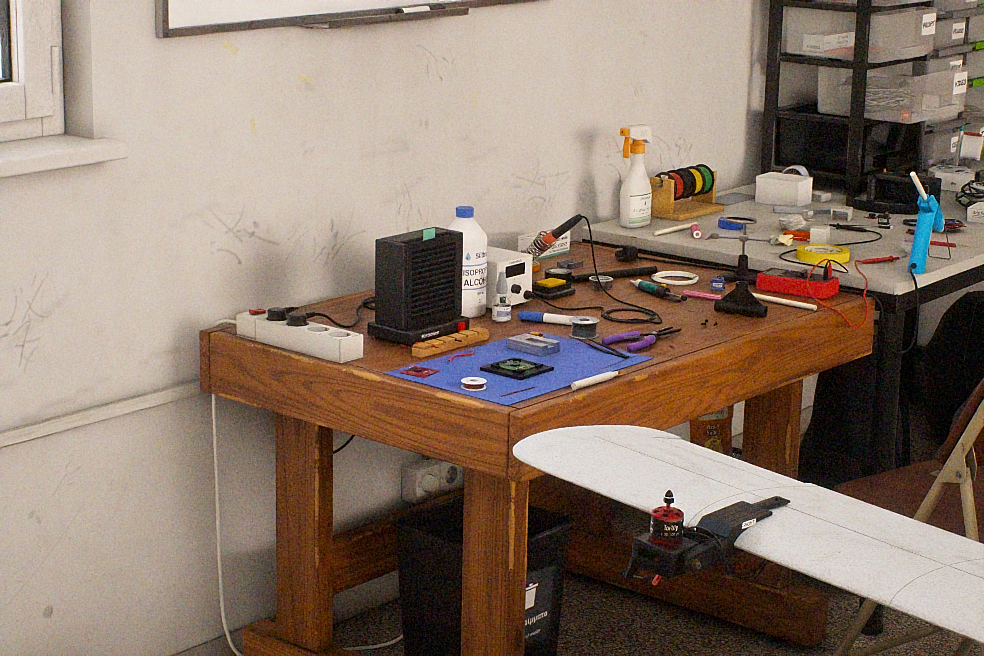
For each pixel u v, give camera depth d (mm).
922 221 4180
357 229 4130
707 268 4321
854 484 3759
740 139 5140
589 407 3414
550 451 2445
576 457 2424
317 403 3580
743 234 4202
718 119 5049
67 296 3595
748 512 2254
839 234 4537
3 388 3524
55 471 3644
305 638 3860
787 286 4103
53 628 3705
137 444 3781
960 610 2043
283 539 3850
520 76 4437
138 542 3826
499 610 3522
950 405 5496
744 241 4205
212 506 3957
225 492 3977
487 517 3501
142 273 3717
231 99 3808
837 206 4711
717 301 3955
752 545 2208
